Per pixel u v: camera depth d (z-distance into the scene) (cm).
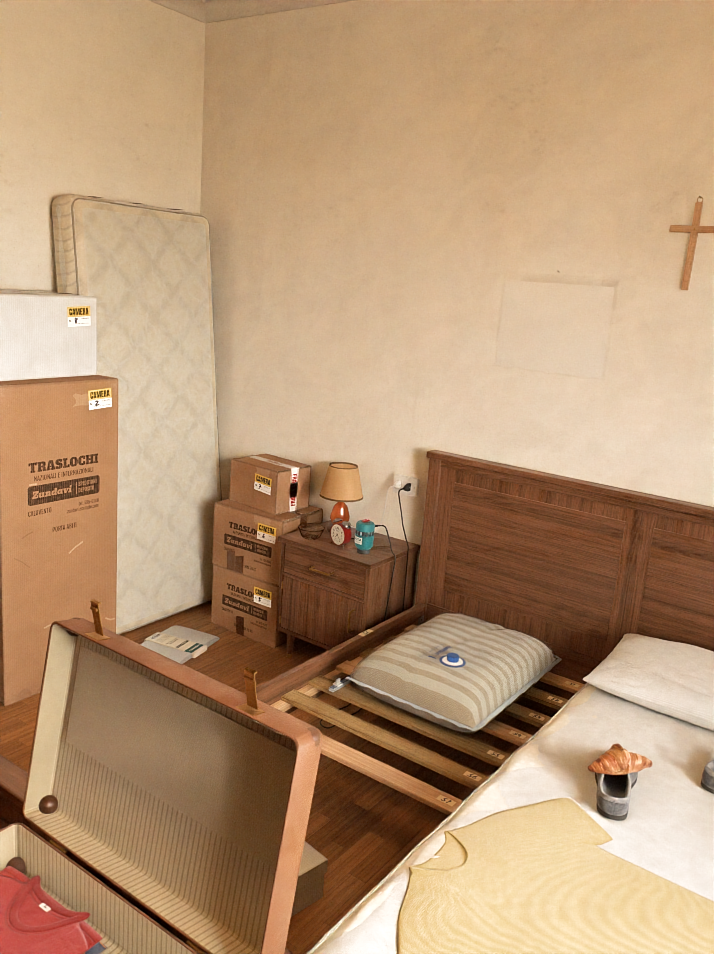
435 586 343.3
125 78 354.4
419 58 322.0
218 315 405.0
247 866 136.0
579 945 154.3
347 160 348.1
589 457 304.9
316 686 282.8
